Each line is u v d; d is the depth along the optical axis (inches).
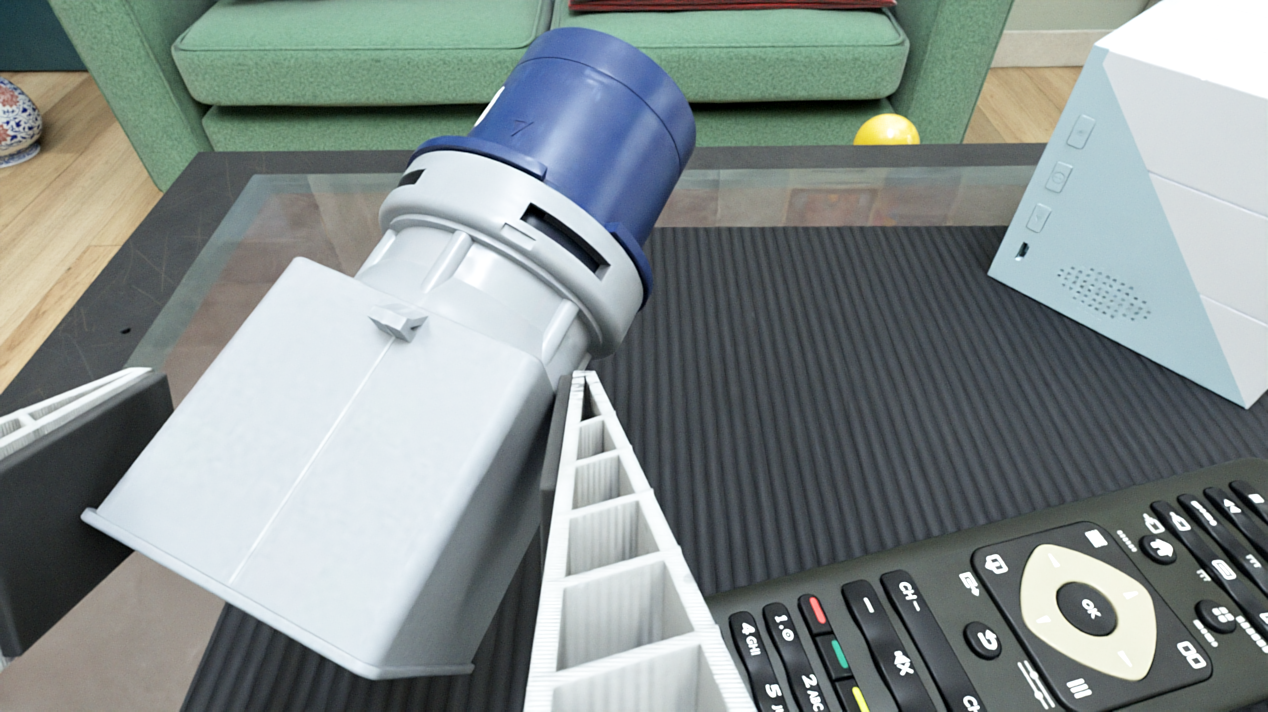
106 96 40.79
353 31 39.02
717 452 8.41
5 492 2.85
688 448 8.45
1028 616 6.14
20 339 45.50
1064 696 5.68
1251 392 8.72
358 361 3.51
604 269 4.12
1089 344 9.70
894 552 6.65
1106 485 8.09
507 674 6.61
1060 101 68.84
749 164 13.59
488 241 3.84
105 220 54.72
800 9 40.49
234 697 6.47
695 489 8.04
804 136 44.10
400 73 39.42
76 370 9.77
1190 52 8.02
